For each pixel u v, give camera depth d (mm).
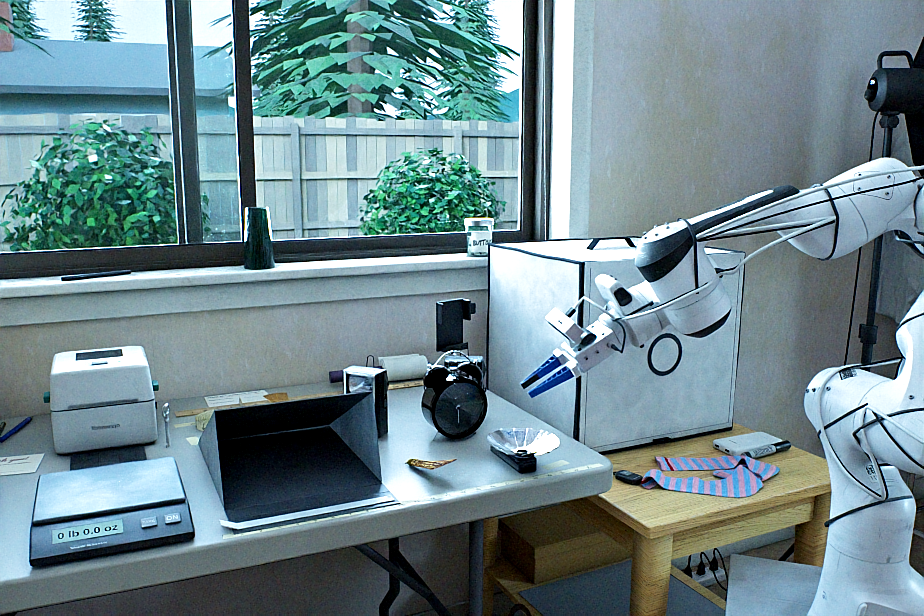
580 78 1922
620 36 1962
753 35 2142
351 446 1349
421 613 2008
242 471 1251
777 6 2161
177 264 1694
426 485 1205
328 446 1364
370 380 1419
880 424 1002
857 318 2535
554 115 2003
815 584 1263
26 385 1529
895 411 994
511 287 1748
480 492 1180
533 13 1986
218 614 1786
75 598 950
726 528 1413
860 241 1133
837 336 2508
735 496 1391
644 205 2086
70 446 1307
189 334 1648
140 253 1666
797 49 2220
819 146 2324
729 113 2154
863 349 1972
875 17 2333
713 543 1406
